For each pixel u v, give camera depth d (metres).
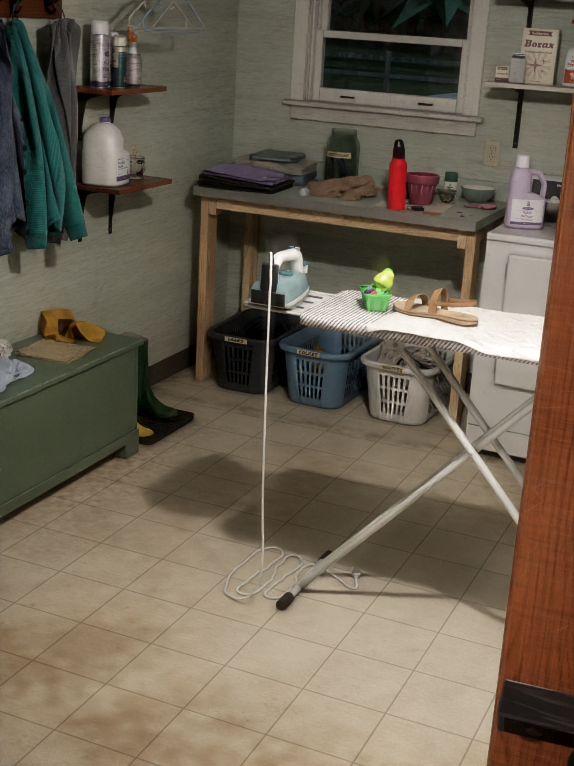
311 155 5.511
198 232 5.497
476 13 5.012
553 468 0.971
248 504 4.138
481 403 4.646
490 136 5.143
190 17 5.074
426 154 5.282
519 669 1.033
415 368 3.155
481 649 3.282
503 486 4.432
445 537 3.971
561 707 0.761
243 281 5.727
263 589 3.545
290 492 4.261
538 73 4.819
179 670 3.091
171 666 3.107
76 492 4.152
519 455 4.638
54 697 2.940
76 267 4.603
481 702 3.029
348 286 5.609
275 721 2.896
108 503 4.078
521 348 2.938
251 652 3.197
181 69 5.082
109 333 4.458
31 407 3.839
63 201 4.067
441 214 4.770
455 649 3.274
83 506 4.042
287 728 2.871
